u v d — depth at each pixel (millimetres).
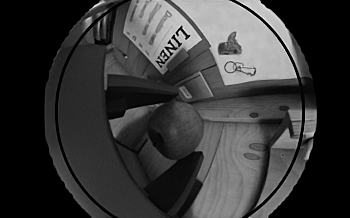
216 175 120
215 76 193
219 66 163
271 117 98
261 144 99
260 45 68
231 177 99
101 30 144
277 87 96
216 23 84
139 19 114
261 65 97
